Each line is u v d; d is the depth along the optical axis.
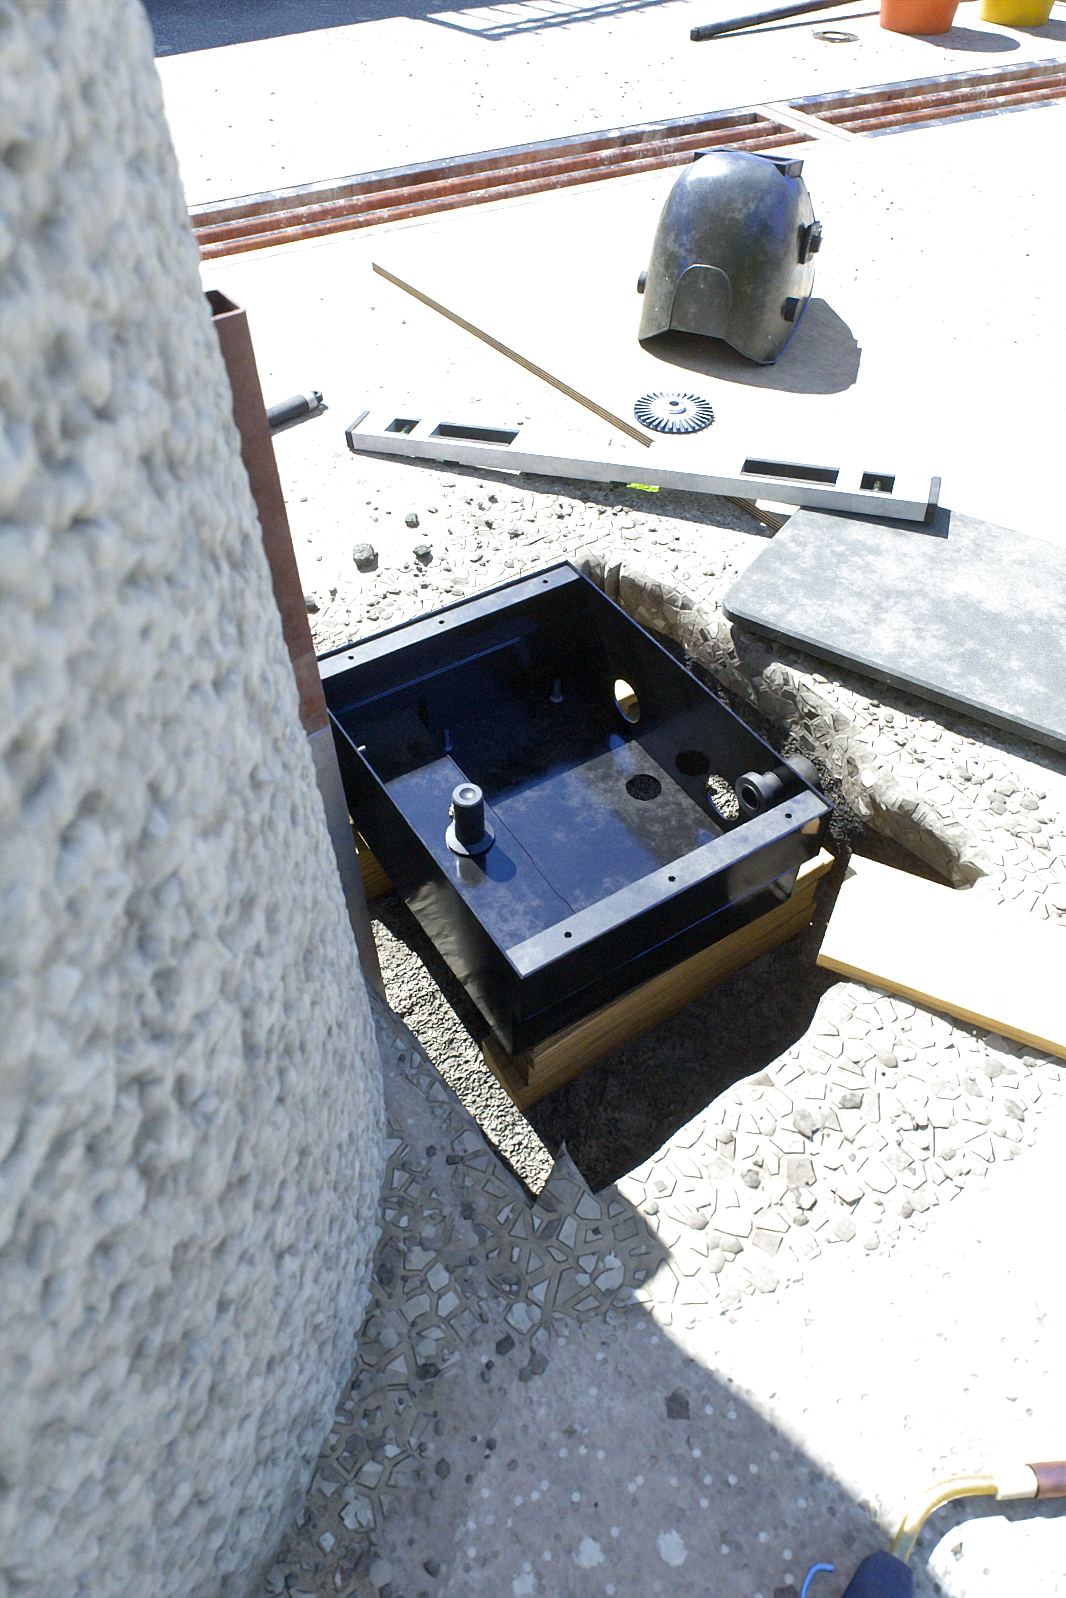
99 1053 0.310
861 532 1.266
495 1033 0.953
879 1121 0.813
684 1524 0.631
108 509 0.278
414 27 3.192
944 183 2.223
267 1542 0.580
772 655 1.175
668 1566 0.616
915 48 3.023
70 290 0.247
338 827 0.864
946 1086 0.827
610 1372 0.689
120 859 0.300
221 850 0.374
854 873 0.945
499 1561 0.619
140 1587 0.432
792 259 1.525
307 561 1.297
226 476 0.388
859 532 1.266
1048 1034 0.835
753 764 1.005
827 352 1.637
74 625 0.260
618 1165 1.006
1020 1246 0.741
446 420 1.461
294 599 0.693
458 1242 0.737
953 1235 0.748
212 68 2.886
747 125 2.503
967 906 0.920
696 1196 0.766
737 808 1.303
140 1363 0.383
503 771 1.162
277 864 0.445
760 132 2.511
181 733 0.334
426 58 2.932
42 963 0.275
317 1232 0.556
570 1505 0.638
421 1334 0.693
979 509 1.340
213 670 0.354
